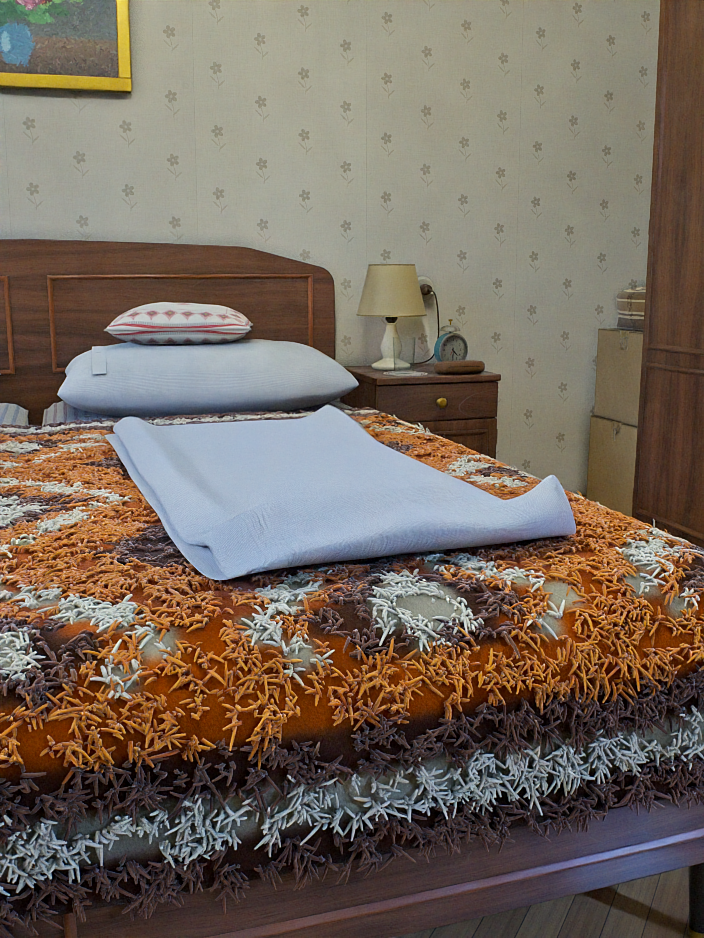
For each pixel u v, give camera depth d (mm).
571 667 949
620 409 3031
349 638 906
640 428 2806
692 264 2519
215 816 853
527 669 932
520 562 1082
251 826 867
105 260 2582
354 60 2739
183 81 2602
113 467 1577
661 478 2720
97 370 2133
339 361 2914
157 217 2655
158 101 2592
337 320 2885
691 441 2576
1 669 815
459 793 922
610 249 3133
